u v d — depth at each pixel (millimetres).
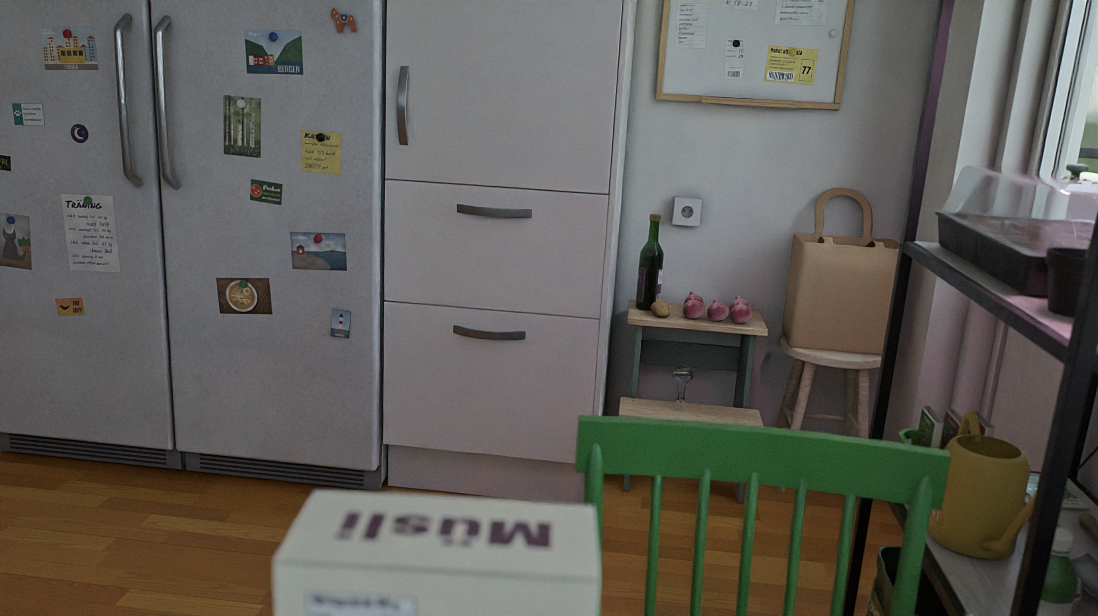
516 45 2189
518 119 2234
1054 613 1016
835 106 2691
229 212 2338
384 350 2435
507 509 464
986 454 1344
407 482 2598
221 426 2501
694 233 2857
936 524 1311
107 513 2367
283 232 2334
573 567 413
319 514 448
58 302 2464
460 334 2381
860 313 2586
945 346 2483
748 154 2775
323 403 2445
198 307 2417
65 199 2384
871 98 2690
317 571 407
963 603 1160
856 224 2789
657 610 2073
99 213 2382
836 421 2957
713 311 2660
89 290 2444
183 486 2537
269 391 2455
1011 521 1258
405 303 2394
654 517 1026
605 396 2929
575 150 2236
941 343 2482
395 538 430
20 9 2268
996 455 1335
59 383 2529
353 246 2320
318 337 2397
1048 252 1041
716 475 1021
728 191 2811
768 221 2819
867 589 2210
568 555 423
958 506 1272
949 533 1288
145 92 2283
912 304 2633
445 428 2472
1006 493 1243
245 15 2203
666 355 2883
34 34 2280
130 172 2289
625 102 2433
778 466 1010
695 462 1019
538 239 2305
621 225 2879
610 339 2957
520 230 2305
